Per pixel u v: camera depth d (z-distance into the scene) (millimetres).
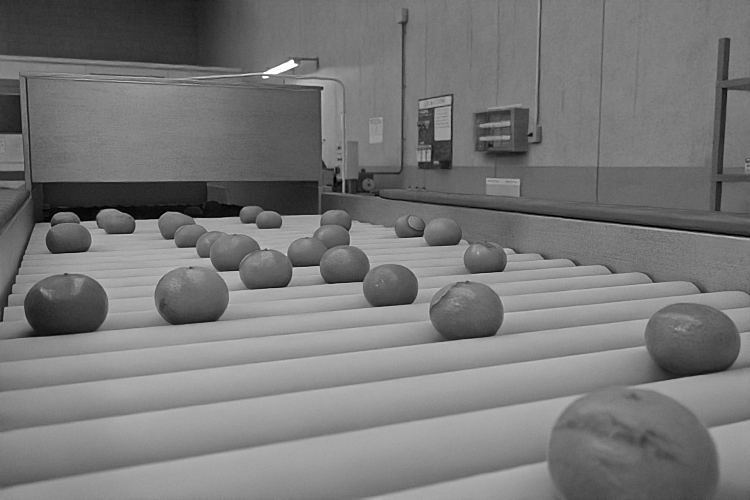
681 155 3851
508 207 1120
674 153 3894
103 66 11761
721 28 3584
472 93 5740
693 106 3764
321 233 1072
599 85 4403
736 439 339
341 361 475
